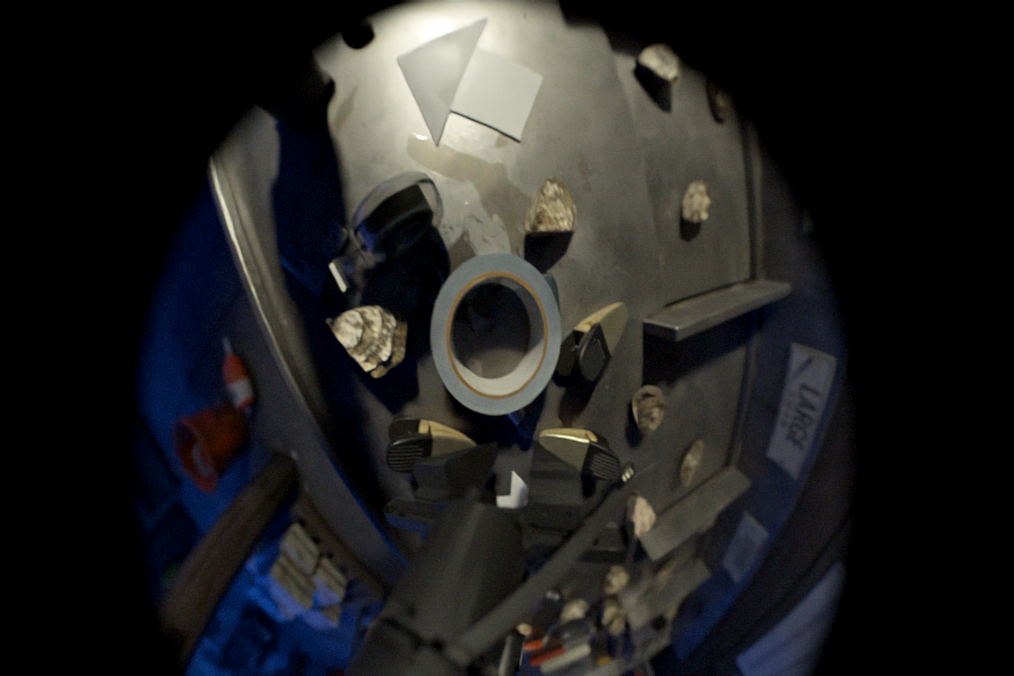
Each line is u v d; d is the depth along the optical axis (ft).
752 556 1.067
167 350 1.968
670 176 0.494
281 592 3.372
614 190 0.502
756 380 0.858
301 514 3.901
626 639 1.959
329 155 0.359
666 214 0.565
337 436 0.750
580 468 0.817
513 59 0.300
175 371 2.221
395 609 0.252
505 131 0.410
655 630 2.409
